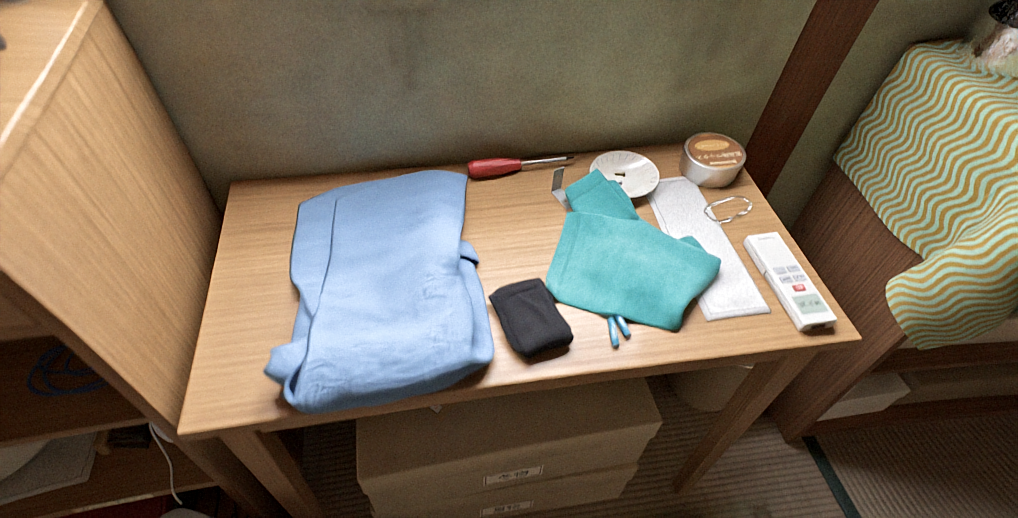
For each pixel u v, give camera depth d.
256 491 1.042
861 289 1.135
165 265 0.780
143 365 0.697
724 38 0.916
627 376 0.838
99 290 0.626
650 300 0.795
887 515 1.345
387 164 0.991
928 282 0.897
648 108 0.995
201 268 0.896
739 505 1.342
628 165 0.999
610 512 1.321
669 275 0.813
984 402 1.464
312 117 0.898
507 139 0.993
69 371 0.786
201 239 0.909
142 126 0.764
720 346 0.775
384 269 0.820
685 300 0.784
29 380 0.780
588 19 0.850
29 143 0.553
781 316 0.810
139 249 0.717
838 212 1.171
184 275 0.834
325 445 1.403
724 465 1.400
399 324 0.736
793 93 1.025
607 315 0.802
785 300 0.812
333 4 0.773
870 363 1.136
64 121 0.606
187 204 0.873
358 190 0.939
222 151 0.920
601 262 0.838
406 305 0.756
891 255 1.057
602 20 0.855
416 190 0.933
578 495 1.277
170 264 0.794
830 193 1.187
